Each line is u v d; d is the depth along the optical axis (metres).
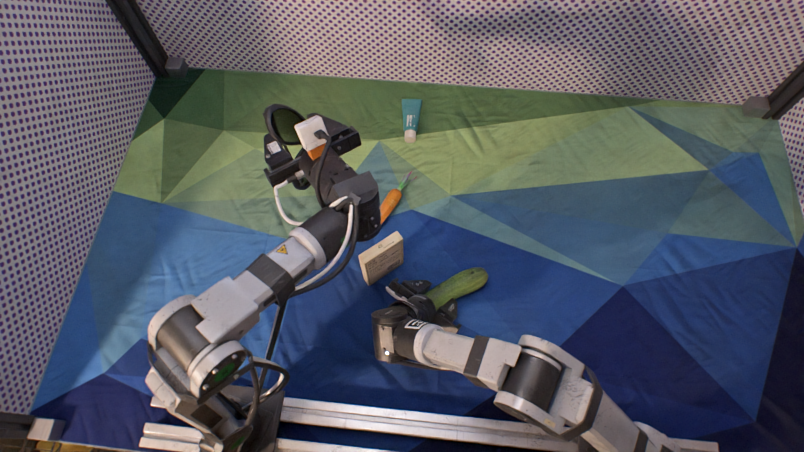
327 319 1.012
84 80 1.028
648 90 1.201
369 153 1.174
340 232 0.619
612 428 0.621
